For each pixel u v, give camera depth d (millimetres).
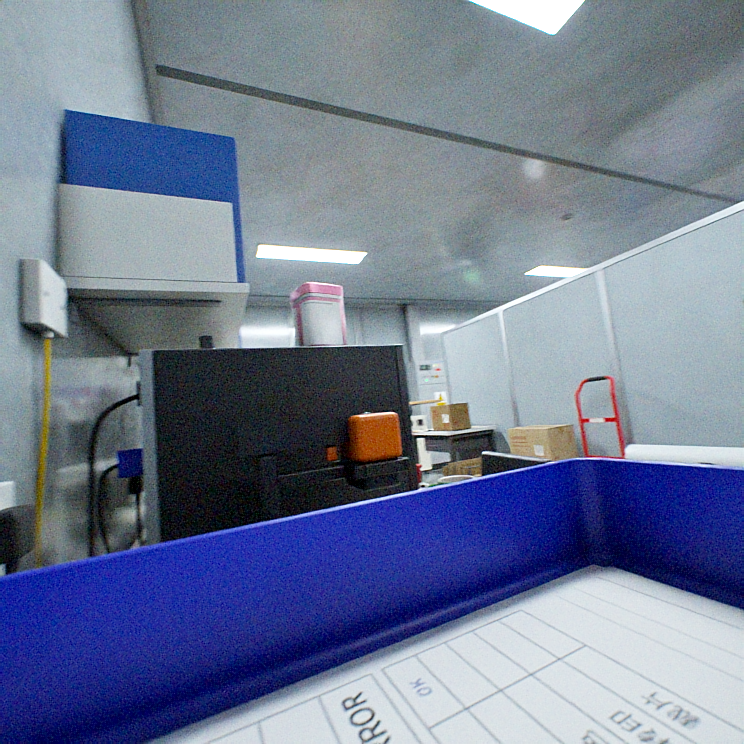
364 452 417
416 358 6508
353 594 160
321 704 121
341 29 1838
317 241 3991
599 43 2058
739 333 2041
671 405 2361
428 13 1807
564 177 3297
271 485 399
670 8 1908
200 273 690
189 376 496
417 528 176
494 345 3786
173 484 471
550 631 146
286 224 3584
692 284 2225
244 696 135
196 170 737
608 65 2204
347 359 591
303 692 127
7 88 474
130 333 904
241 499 500
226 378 514
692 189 3738
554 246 4805
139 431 1200
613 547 208
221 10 1699
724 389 2113
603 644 135
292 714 118
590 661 127
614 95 2435
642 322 2491
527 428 2998
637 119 2676
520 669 127
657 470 188
